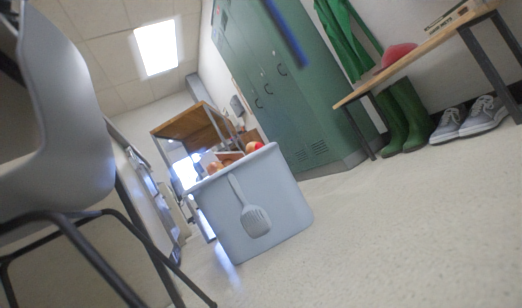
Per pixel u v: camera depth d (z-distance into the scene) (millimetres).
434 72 1257
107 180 569
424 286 401
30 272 859
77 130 435
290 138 2055
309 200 1398
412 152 1206
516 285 315
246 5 1726
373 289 457
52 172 372
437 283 393
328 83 1708
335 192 1263
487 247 408
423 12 1180
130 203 759
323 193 1379
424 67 1288
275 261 824
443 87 1253
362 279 500
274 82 1871
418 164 990
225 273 971
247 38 1920
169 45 3853
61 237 909
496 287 331
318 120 1612
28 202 372
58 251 897
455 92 1216
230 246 989
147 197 1404
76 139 426
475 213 509
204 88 5049
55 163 374
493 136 850
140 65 3953
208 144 2484
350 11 1492
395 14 1293
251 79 2185
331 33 1538
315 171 1968
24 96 528
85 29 2824
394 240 572
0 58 385
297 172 2233
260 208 948
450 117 1101
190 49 4260
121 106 4828
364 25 1459
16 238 498
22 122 603
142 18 3102
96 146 497
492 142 806
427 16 1174
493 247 401
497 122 930
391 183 947
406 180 893
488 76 835
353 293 475
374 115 1708
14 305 558
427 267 438
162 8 3119
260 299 638
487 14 896
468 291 350
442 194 657
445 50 1173
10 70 412
